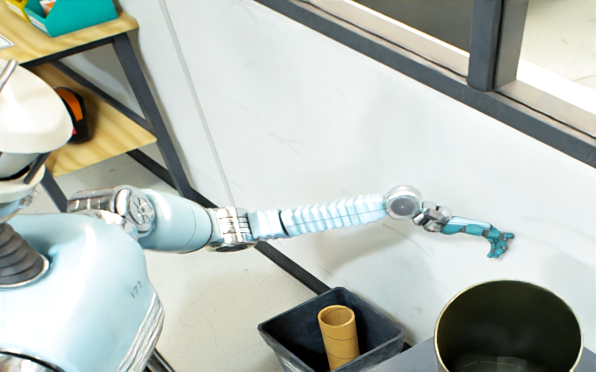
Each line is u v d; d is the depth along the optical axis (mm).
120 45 2015
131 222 1052
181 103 2151
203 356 2283
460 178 1363
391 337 1899
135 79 2123
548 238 1294
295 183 1948
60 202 2302
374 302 2136
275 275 2508
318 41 1390
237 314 2395
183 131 2311
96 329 916
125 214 1042
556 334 1114
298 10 1400
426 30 1513
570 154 1132
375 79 1340
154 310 1082
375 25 1334
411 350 1364
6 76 622
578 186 1141
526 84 1196
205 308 2415
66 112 696
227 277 2506
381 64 1326
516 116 1161
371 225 1786
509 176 1251
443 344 1119
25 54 1857
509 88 1189
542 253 1339
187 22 1744
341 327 1753
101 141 2315
